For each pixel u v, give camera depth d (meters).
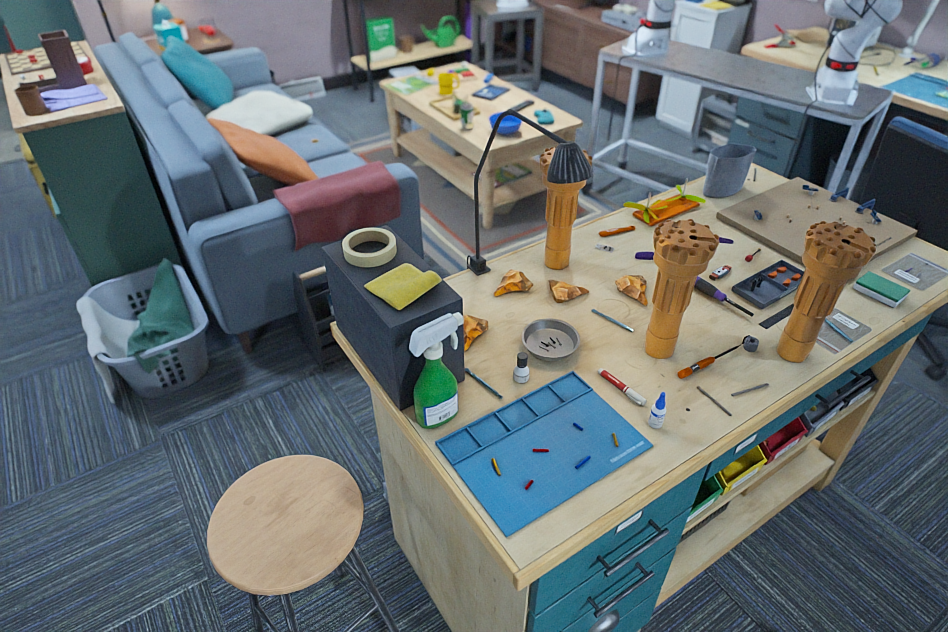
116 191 2.411
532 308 1.411
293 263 2.377
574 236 1.636
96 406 2.341
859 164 2.802
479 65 4.793
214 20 4.120
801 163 3.251
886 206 2.218
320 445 2.191
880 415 2.269
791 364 1.266
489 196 3.131
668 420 1.157
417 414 1.132
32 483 2.082
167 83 2.630
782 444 1.589
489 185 3.088
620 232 1.643
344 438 2.214
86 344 2.606
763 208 1.700
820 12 3.383
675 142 4.034
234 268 2.252
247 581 1.197
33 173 3.138
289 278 2.402
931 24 2.981
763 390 1.212
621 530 1.107
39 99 2.174
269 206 2.282
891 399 2.328
